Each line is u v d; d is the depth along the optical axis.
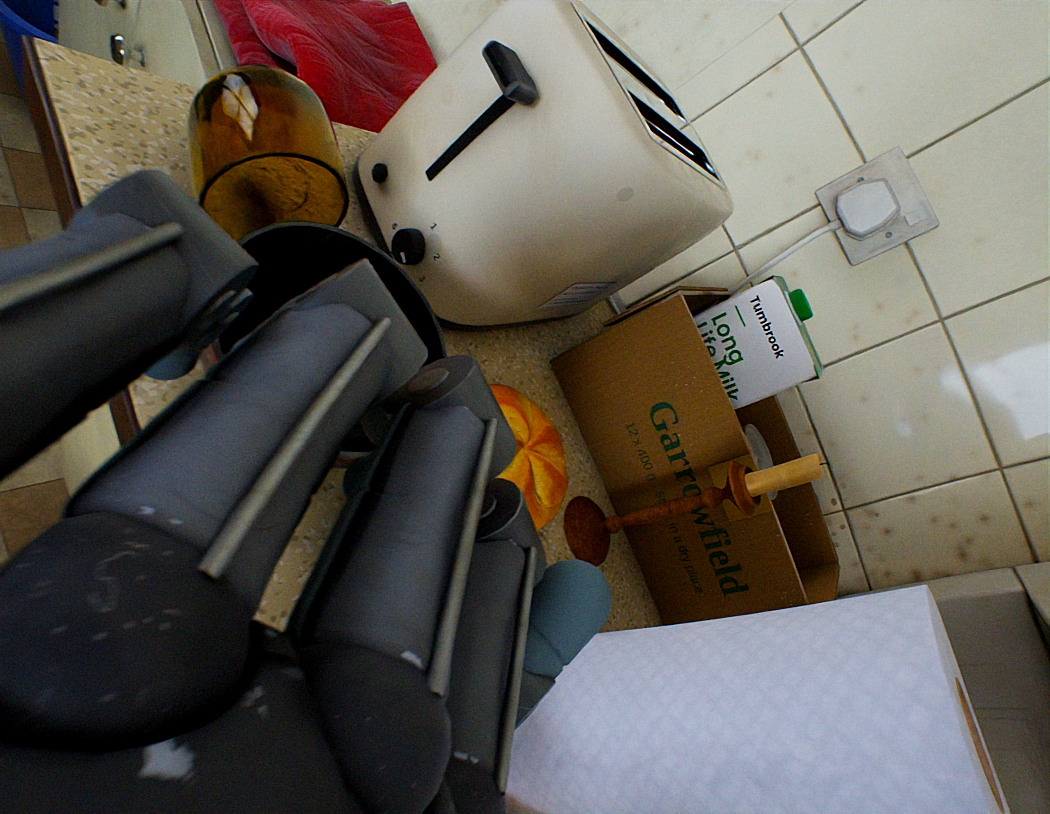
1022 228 0.356
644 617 0.423
